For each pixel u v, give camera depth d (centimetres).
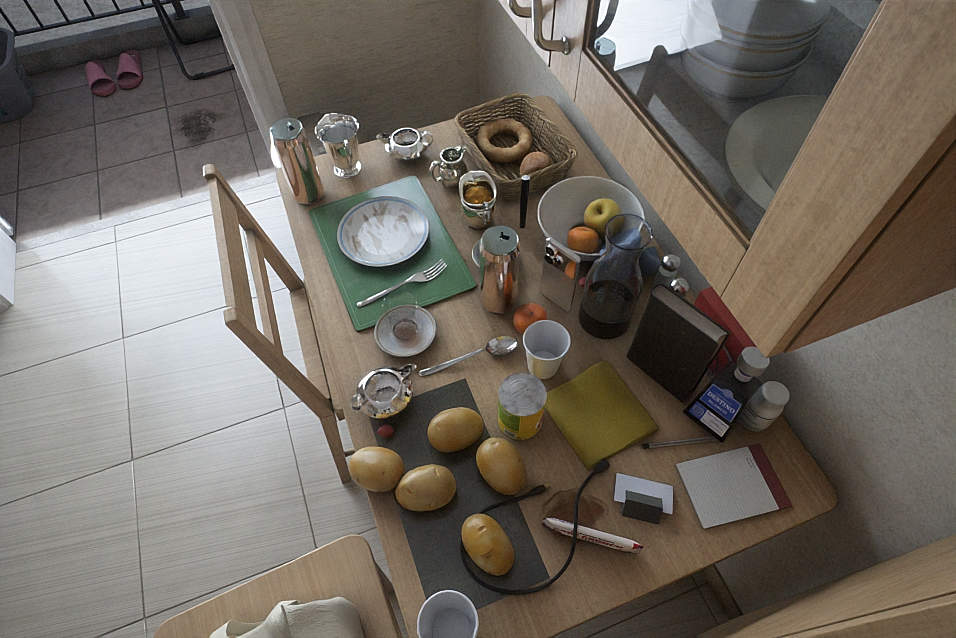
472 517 90.0
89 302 211.9
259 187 241.0
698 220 56.3
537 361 102.1
